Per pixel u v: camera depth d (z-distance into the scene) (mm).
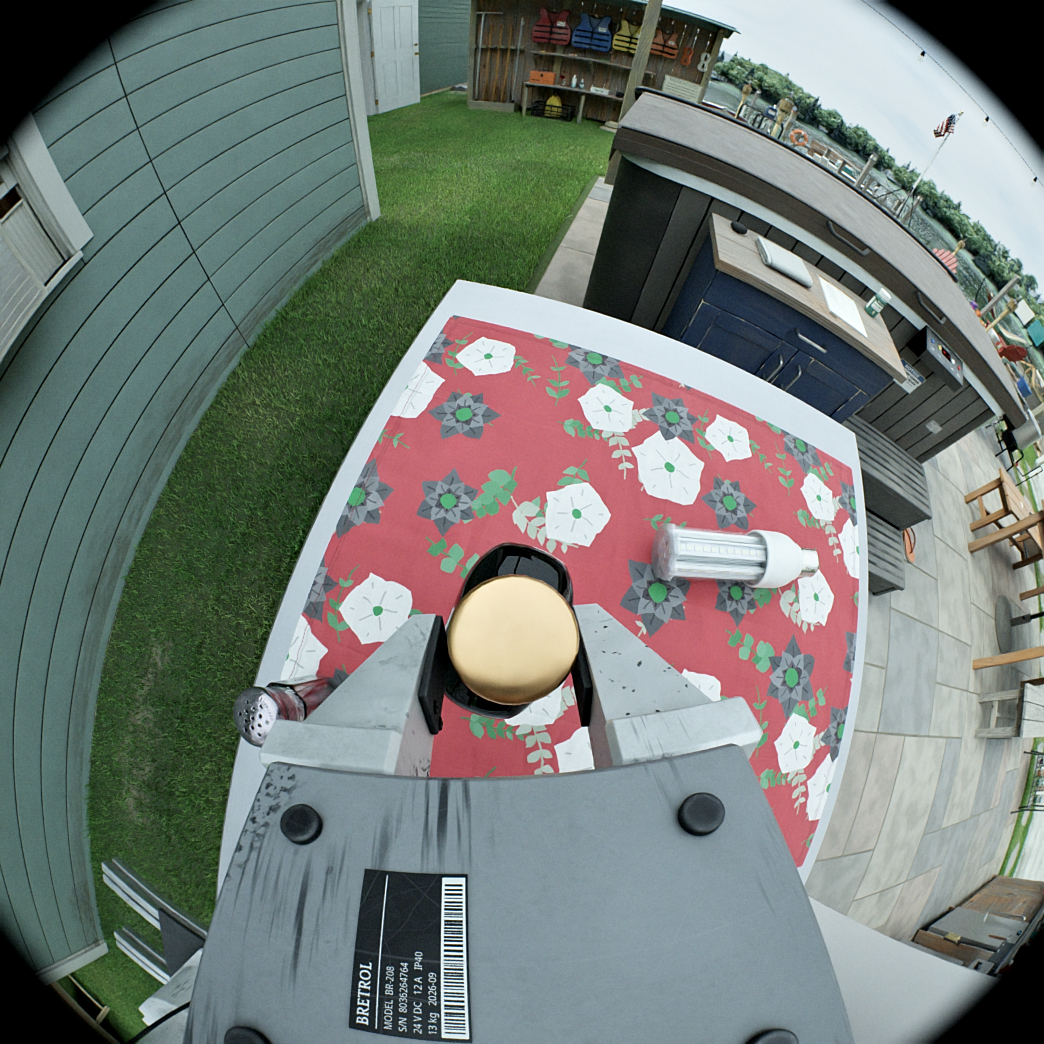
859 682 283
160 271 756
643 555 305
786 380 923
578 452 328
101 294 565
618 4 1298
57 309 422
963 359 663
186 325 1007
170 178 539
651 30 832
